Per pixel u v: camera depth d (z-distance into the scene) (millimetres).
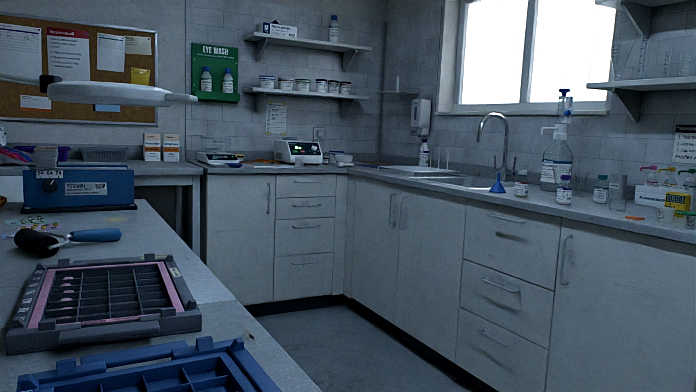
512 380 2054
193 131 3317
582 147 2420
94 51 2986
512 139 2800
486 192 2212
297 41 3357
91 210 1364
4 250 941
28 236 920
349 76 3795
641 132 2169
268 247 3036
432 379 2441
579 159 2436
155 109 3180
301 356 2624
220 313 677
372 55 3863
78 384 452
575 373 1795
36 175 1305
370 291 3016
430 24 3405
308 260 3174
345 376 2433
